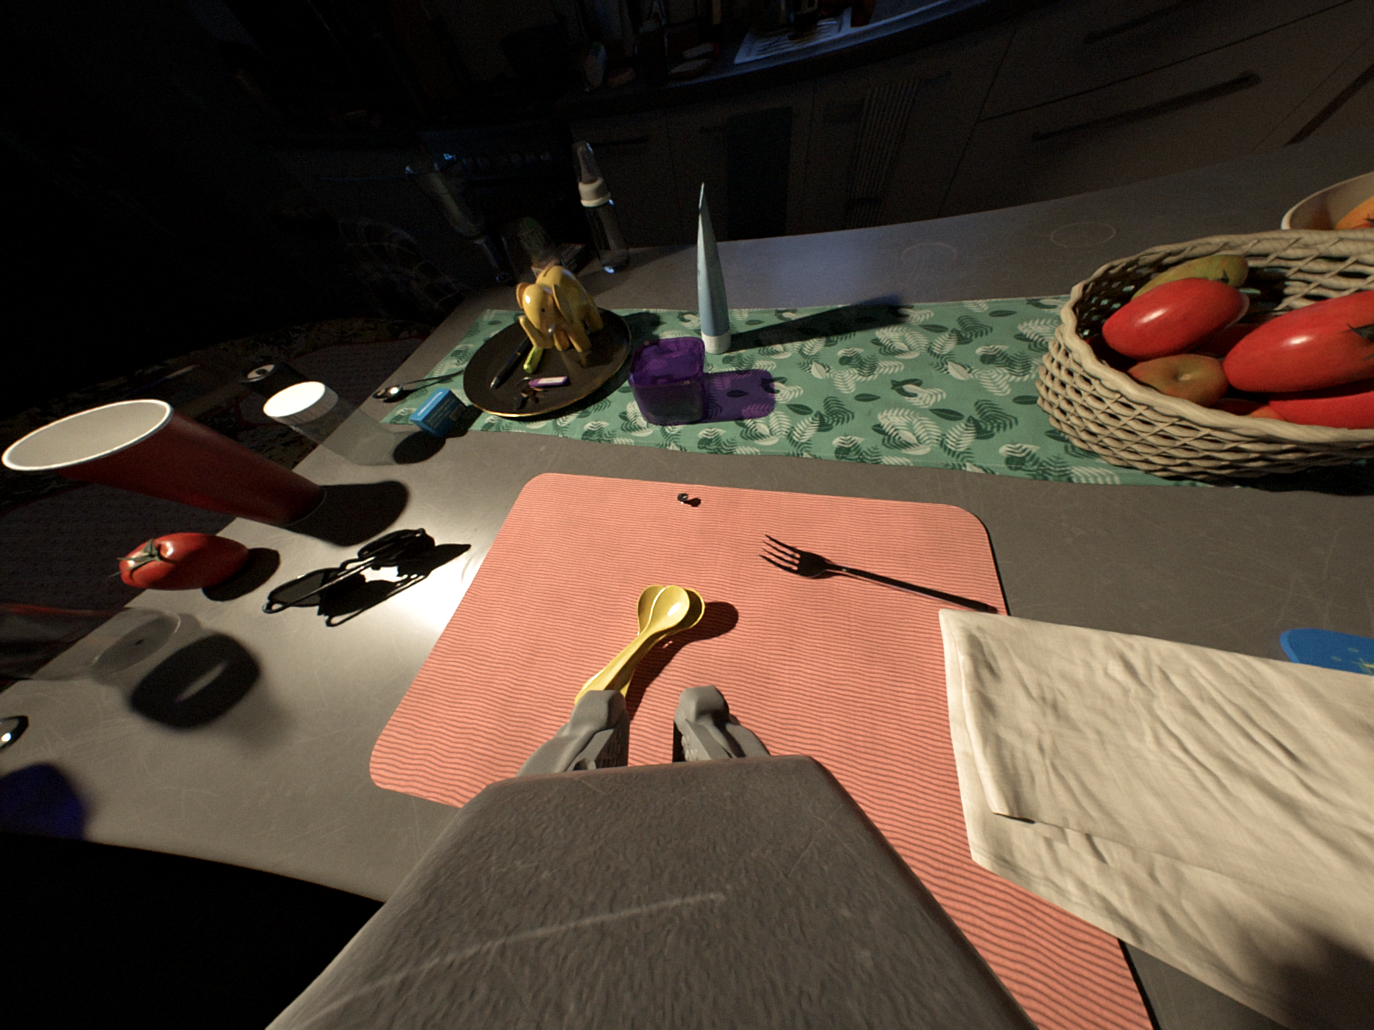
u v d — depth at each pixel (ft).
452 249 5.949
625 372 1.659
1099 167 3.983
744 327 1.712
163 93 7.091
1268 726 0.742
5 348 5.683
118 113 7.579
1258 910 0.647
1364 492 0.963
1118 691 0.782
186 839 0.924
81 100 7.397
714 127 4.029
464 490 1.403
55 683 1.192
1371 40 3.491
